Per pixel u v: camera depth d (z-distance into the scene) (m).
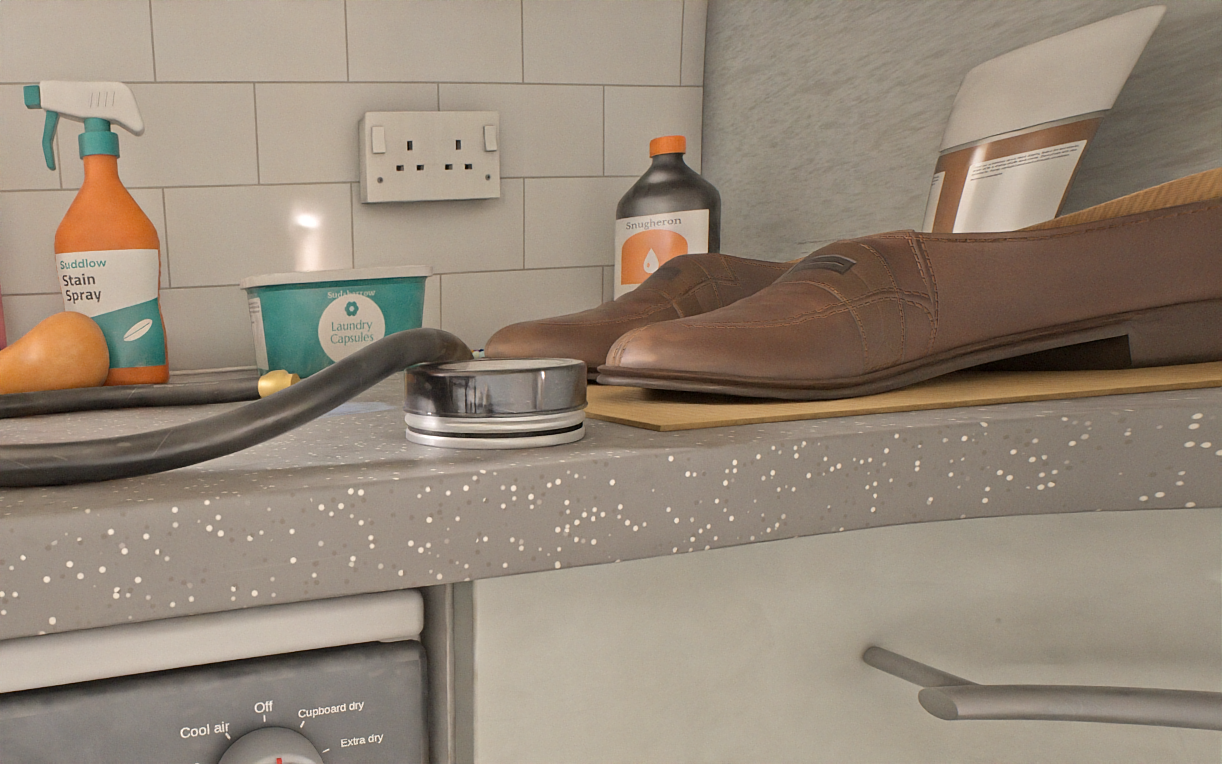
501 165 0.893
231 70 0.821
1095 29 0.591
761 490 0.292
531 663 0.331
